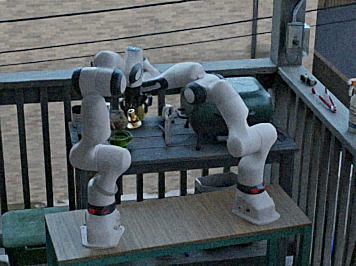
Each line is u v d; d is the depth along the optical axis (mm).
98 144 3211
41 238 3882
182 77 3655
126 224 3485
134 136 3994
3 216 4083
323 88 3969
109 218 3346
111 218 3353
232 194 3742
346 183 3577
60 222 3497
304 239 3534
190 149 3859
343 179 3566
